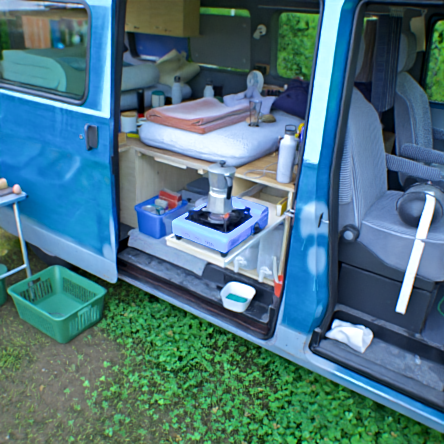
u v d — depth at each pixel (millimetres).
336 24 1499
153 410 1985
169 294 2401
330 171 1677
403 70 2513
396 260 1816
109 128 2058
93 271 2548
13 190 2411
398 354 1930
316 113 1598
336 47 1523
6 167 2646
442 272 1757
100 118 2066
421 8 2652
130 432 1923
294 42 7368
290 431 1929
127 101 3186
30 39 7579
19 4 2866
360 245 1864
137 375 2222
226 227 1709
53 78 2756
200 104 2700
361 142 1954
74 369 2231
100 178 2191
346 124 1644
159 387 2161
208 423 1990
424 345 1891
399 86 2445
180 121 2326
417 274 1795
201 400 2033
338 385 2246
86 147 2105
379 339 1999
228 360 2358
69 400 2057
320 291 1828
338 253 1936
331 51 1526
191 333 2443
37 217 2655
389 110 3058
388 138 2916
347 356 1881
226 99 2933
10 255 3179
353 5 1515
